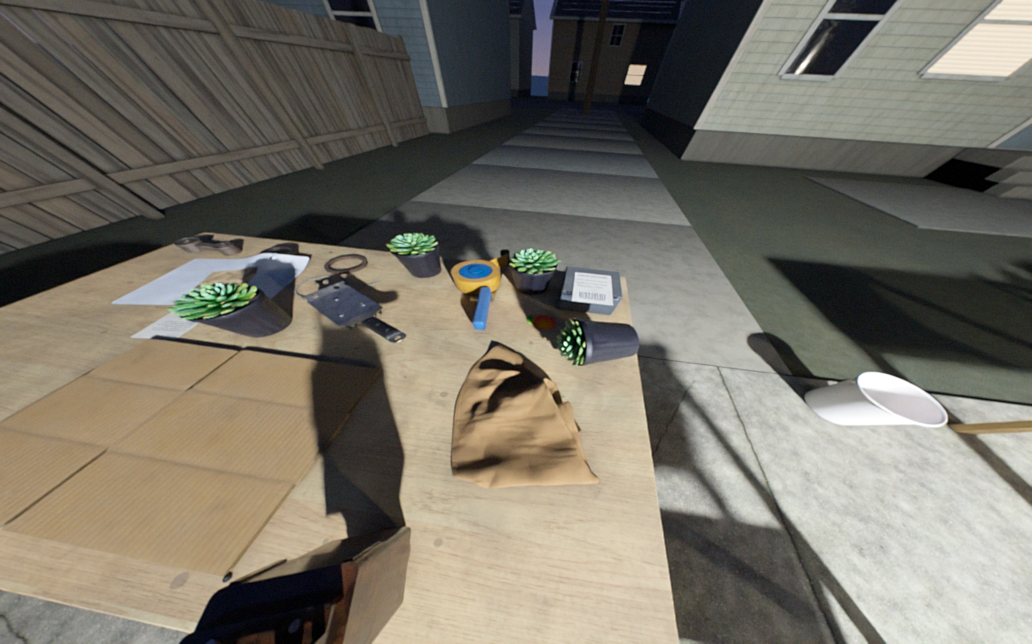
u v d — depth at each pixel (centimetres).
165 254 60.7
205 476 27.8
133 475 27.6
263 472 28.3
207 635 12.5
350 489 28.0
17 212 178.4
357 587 14.8
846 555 78.3
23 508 25.2
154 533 24.3
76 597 21.6
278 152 323.4
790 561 76.8
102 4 190.0
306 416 33.0
